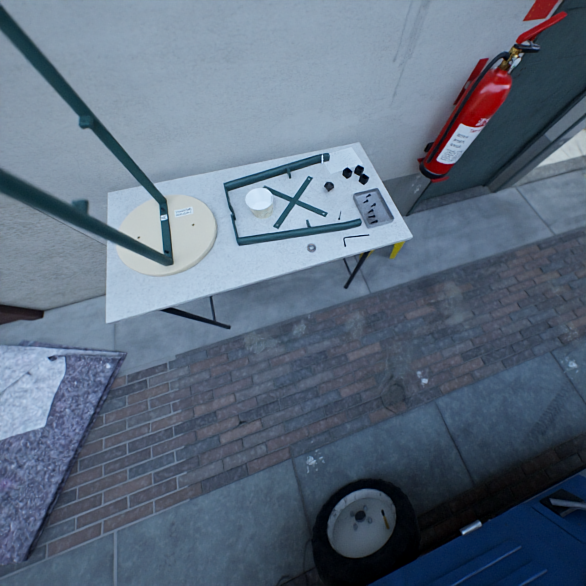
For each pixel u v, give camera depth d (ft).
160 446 3.458
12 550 2.871
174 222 2.102
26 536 2.920
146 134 1.991
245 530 3.136
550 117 4.054
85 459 3.363
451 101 2.702
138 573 2.939
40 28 1.306
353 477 3.405
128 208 2.227
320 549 2.410
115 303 1.864
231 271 2.013
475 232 5.215
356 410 3.746
